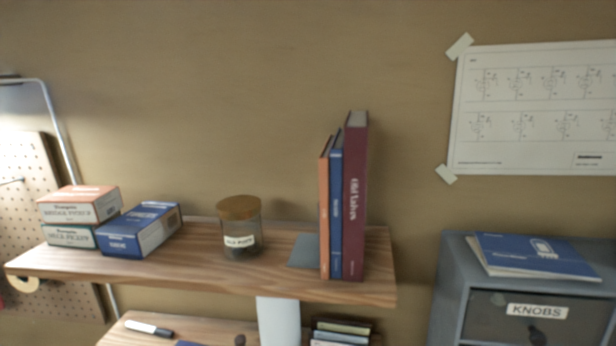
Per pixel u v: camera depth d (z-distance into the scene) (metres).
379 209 0.603
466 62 0.490
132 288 0.770
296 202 0.623
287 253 0.530
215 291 0.470
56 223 0.547
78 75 0.589
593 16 0.448
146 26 0.539
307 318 0.728
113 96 0.595
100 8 0.539
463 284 0.462
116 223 0.536
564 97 0.489
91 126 0.624
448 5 0.468
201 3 0.514
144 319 0.765
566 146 0.514
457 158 0.546
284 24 0.508
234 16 0.514
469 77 0.497
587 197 0.541
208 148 0.606
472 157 0.541
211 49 0.538
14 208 0.700
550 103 0.494
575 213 0.554
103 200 0.554
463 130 0.527
